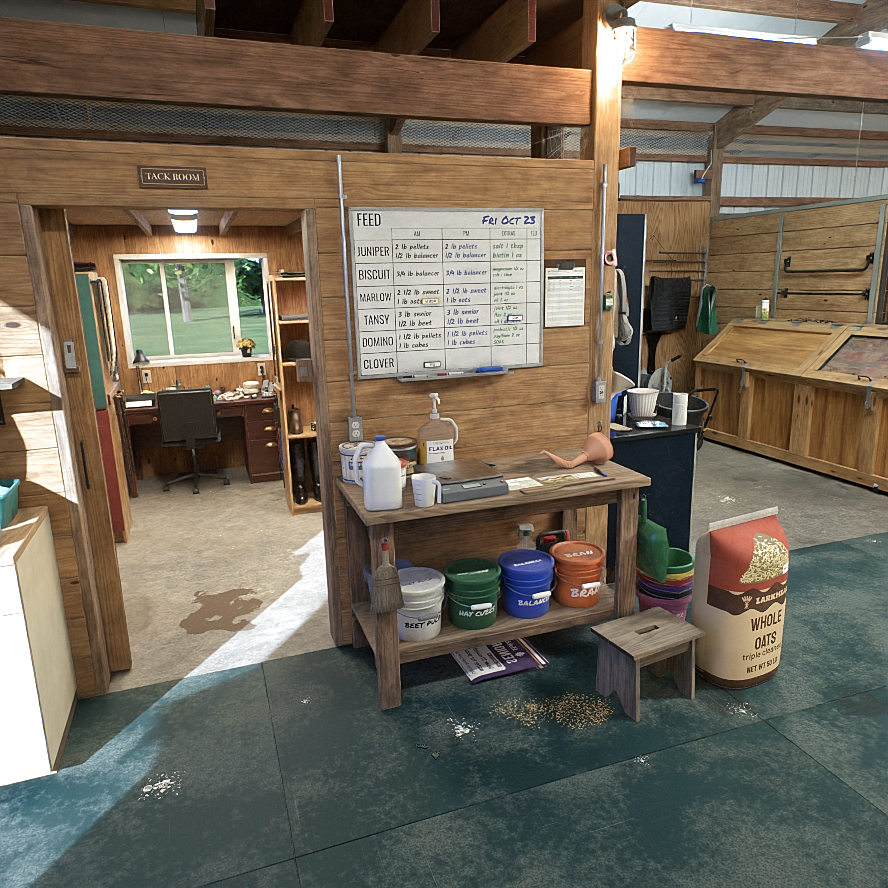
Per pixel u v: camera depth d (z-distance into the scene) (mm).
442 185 3064
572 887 2020
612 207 3368
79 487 2883
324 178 2890
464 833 2221
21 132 5620
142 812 2349
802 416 6017
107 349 4540
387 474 2642
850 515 4968
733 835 2193
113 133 5832
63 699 2731
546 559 3151
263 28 3503
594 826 2237
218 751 2638
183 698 2978
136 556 4539
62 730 2669
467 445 3373
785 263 6907
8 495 2520
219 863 2135
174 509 5461
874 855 2114
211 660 3268
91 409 2915
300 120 6545
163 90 2656
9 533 2484
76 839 2246
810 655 3191
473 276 3188
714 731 2682
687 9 5718
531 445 3495
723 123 7578
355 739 2682
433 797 2376
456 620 3023
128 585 4106
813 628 3428
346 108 2891
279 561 4395
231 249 6235
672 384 8186
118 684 3096
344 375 3093
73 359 2819
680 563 3432
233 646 3387
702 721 2742
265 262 6352
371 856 2143
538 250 3271
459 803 2346
